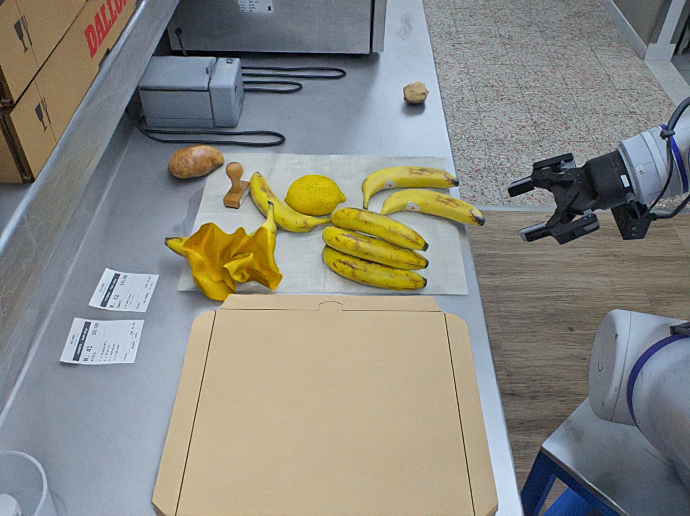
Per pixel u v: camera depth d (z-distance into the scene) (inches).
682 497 38.31
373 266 39.11
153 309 38.38
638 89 131.82
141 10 17.37
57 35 12.29
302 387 31.92
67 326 37.30
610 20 156.62
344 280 40.36
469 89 130.54
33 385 34.30
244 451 29.32
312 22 59.21
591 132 119.56
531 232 35.93
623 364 32.85
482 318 38.34
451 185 46.49
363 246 38.62
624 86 132.63
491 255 94.58
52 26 12.07
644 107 126.59
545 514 60.67
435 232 43.87
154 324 37.53
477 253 94.84
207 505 27.44
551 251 95.45
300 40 60.41
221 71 51.87
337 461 29.04
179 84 50.32
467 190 105.96
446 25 152.78
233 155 50.12
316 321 35.07
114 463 31.11
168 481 28.20
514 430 73.30
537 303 87.74
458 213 43.50
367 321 35.14
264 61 61.72
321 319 35.18
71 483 30.33
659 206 103.78
